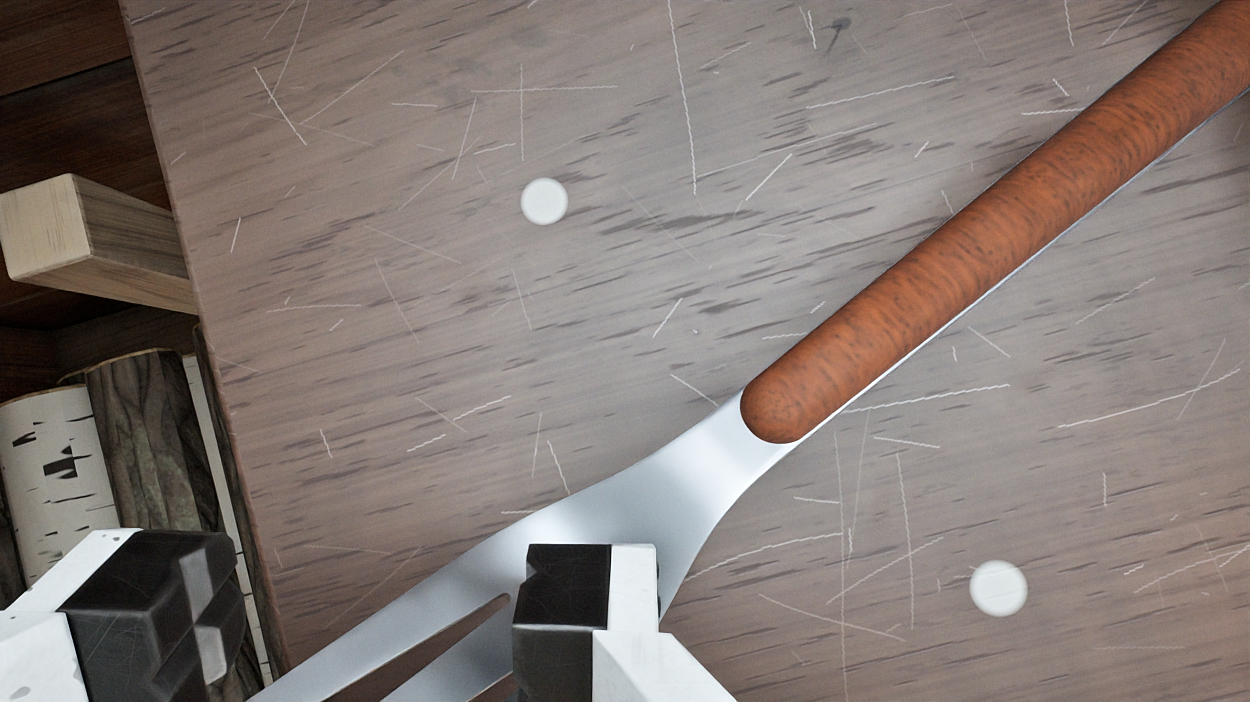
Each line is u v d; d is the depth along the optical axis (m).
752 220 0.187
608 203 0.189
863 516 0.181
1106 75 0.182
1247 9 0.136
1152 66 0.132
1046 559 0.177
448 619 0.103
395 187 0.194
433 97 0.194
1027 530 0.178
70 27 0.441
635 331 0.187
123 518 0.750
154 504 0.738
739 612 0.182
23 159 0.561
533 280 0.190
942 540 0.179
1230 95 0.133
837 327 0.111
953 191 0.183
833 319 0.112
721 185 0.188
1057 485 0.178
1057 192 0.120
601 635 0.080
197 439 0.768
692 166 0.188
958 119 0.184
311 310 0.194
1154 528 0.176
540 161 0.191
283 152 0.196
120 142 0.574
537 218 0.191
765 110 0.188
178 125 0.199
